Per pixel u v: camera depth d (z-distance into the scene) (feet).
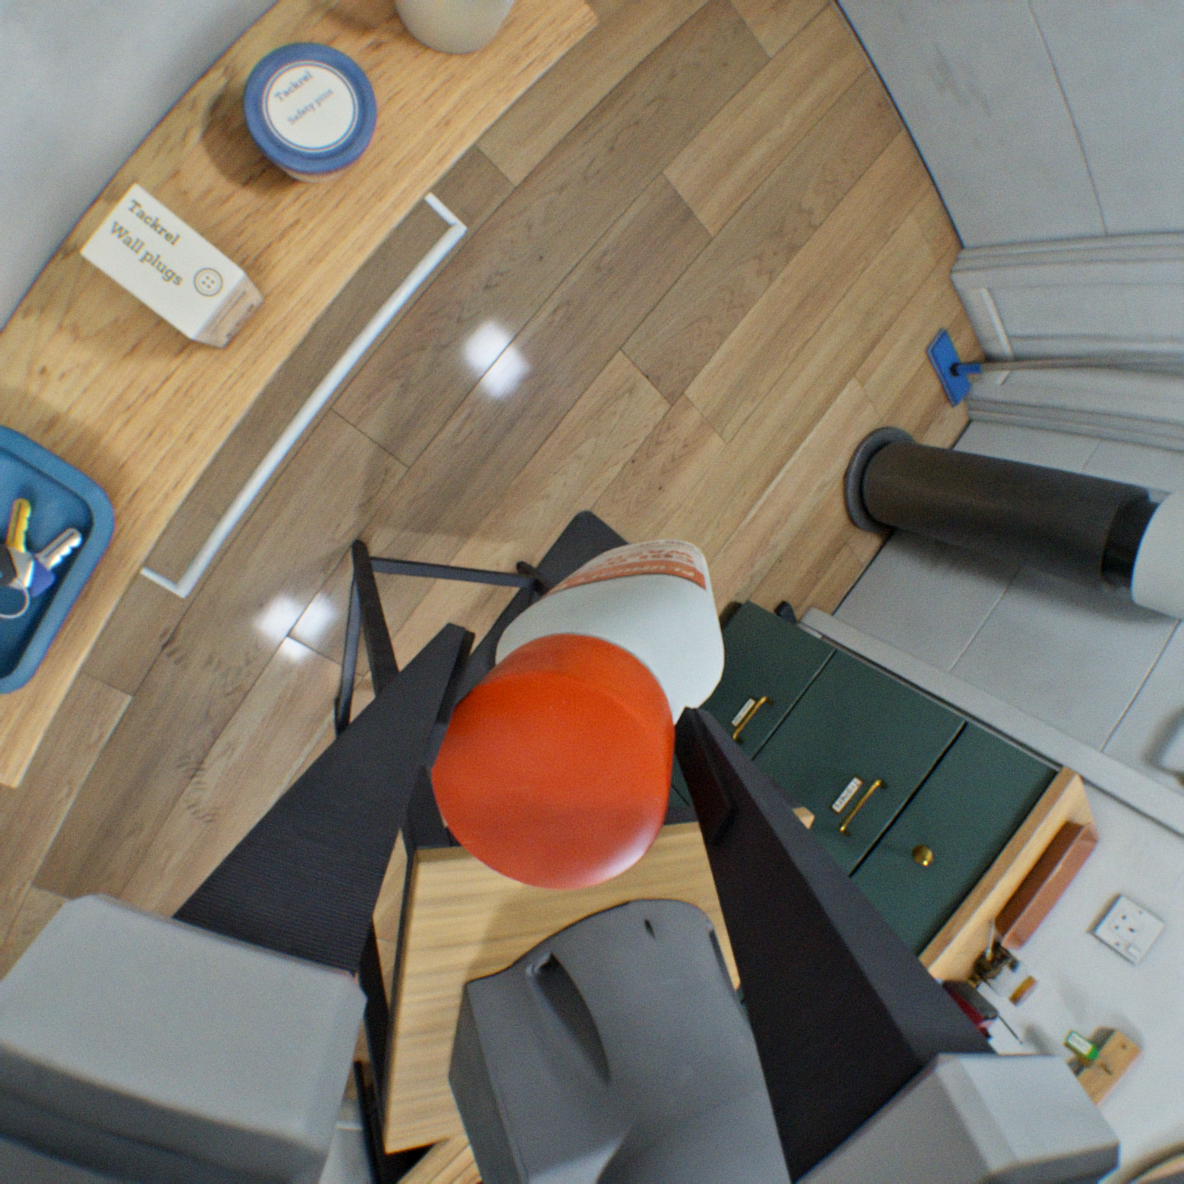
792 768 3.832
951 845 2.905
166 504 0.961
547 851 0.293
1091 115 3.143
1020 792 2.800
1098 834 3.149
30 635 0.884
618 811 0.283
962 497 4.365
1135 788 3.081
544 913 1.398
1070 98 3.147
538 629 0.426
